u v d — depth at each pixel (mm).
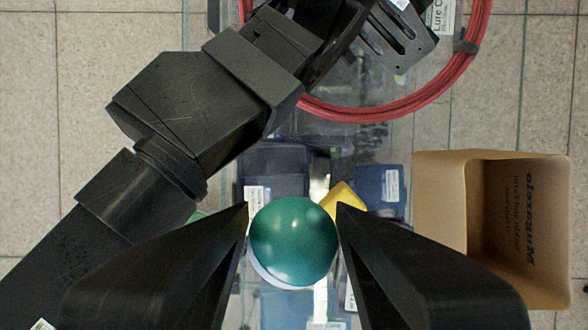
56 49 1468
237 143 222
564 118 1392
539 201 308
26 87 1485
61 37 1464
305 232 120
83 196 174
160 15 1439
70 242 170
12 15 1467
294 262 119
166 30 1442
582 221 1415
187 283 81
